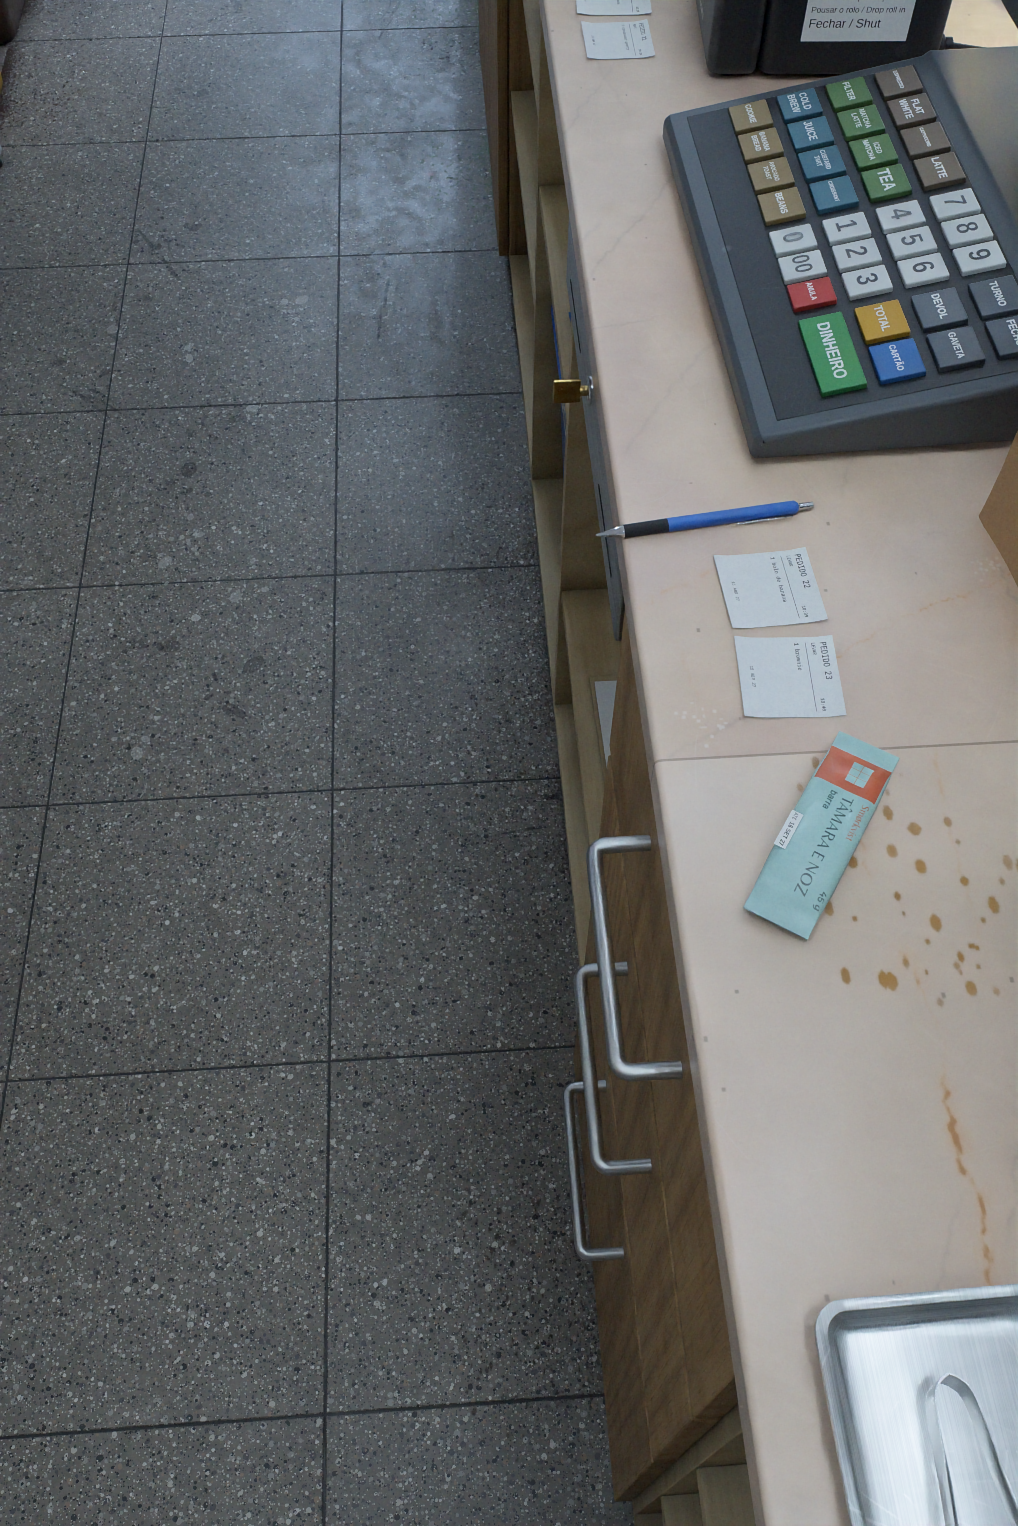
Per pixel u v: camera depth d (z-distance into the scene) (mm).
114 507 2167
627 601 808
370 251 2532
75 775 1884
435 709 1948
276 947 1739
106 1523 1381
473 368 2353
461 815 1850
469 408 2297
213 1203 1559
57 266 2505
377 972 1720
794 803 714
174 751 1907
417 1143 1599
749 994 654
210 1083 1639
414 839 1829
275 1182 1573
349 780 1881
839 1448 532
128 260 2516
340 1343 1477
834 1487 537
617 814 964
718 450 860
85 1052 1660
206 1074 1645
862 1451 543
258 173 2667
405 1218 1551
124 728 1928
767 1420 550
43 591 2069
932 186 919
